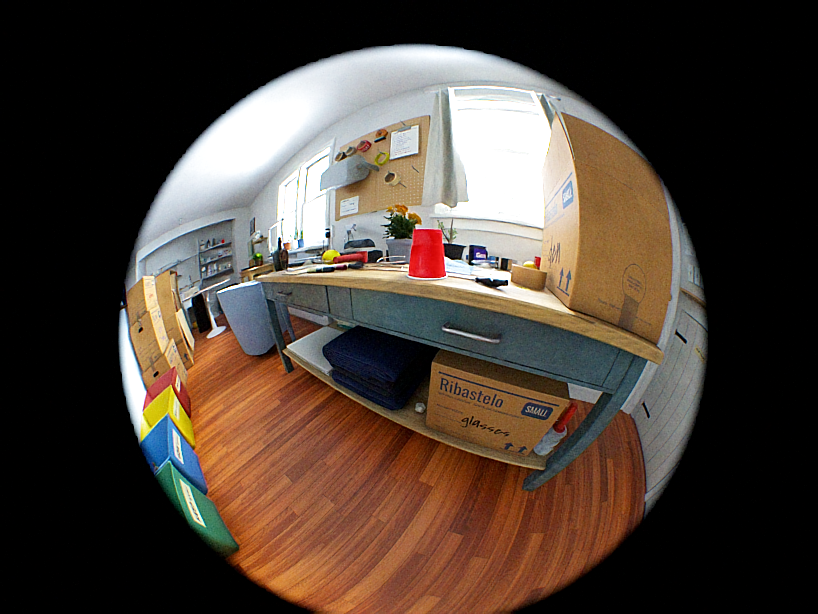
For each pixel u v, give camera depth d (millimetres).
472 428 543
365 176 895
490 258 790
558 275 324
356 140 807
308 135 824
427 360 826
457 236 930
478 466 649
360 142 767
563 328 243
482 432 529
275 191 1524
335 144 902
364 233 1205
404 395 733
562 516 295
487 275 479
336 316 570
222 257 2322
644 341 147
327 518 396
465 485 571
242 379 1020
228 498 248
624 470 281
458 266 529
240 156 525
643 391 499
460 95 340
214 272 2210
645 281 124
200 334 1672
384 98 496
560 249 304
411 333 446
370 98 470
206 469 292
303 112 400
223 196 1104
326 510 429
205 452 376
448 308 373
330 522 383
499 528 360
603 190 110
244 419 717
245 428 666
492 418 488
